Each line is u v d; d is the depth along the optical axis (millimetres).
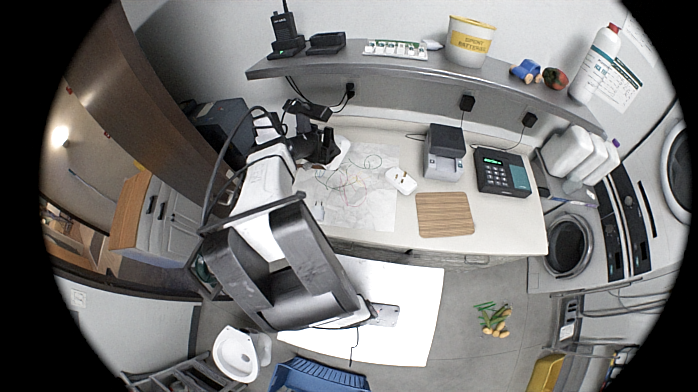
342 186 684
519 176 621
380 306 445
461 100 611
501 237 560
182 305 930
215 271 110
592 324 611
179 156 456
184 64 542
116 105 226
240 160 1332
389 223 609
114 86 163
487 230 578
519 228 570
